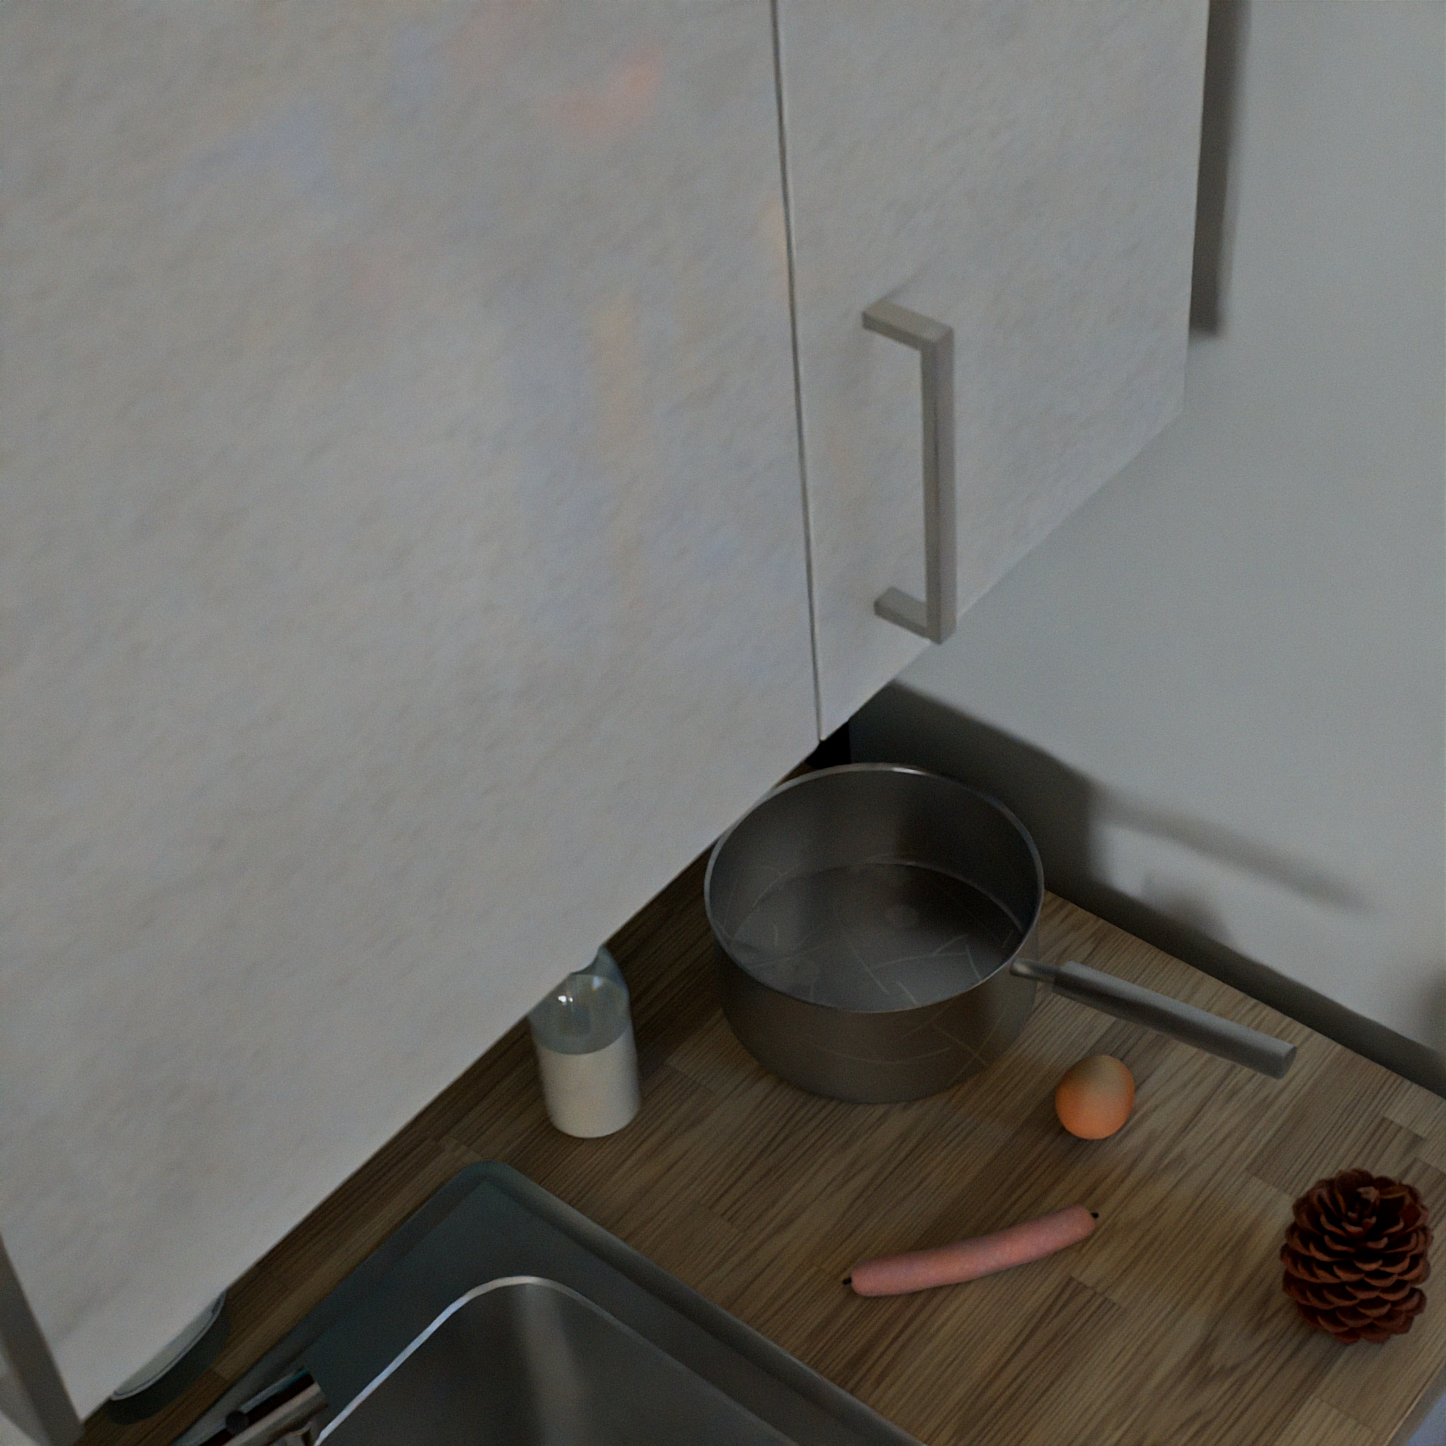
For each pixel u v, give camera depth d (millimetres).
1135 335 1247
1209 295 1349
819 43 954
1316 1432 1399
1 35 676
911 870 1702
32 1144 865
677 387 973
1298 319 1320
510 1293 1506
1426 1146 1525
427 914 987
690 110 911
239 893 895
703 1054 1613
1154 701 1560
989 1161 1540
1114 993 1498
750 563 1063
